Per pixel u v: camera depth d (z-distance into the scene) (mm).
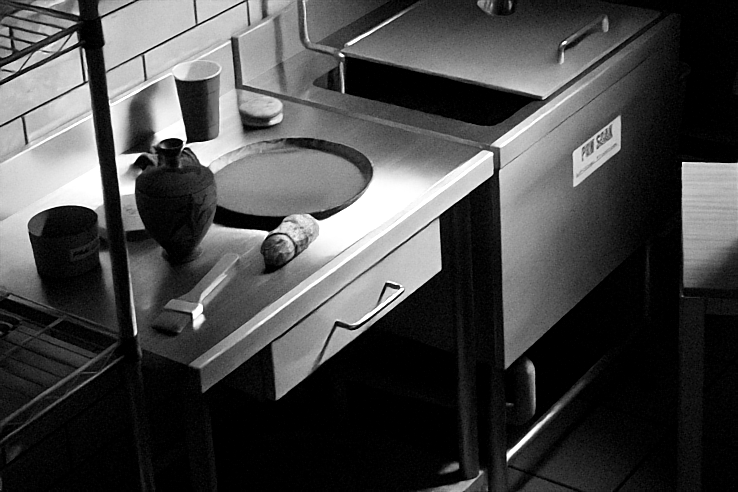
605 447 3784
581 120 3359
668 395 3948
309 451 3430
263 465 3397
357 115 3284
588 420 3879
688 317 2664
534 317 3347
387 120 3245
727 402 3911
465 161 3067
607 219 3533
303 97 3360
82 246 2754
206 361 2523
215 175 3067
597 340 4097
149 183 2741
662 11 3659
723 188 2930
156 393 3424
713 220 2831
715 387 3967
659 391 3965
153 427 3434
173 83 3263
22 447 3136
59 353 2520
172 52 3277
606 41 3497
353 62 3536
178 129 3259
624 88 3488
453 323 3221
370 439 3467
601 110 3422
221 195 2995
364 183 3005
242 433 3511
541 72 3375
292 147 3150
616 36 3518
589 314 4079
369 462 3398
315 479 3346
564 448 3788
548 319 3397
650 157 3650
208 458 2620
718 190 2925
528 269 3290
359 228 2864
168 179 2737
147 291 2716
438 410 3947
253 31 3433
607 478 3683
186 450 3539
